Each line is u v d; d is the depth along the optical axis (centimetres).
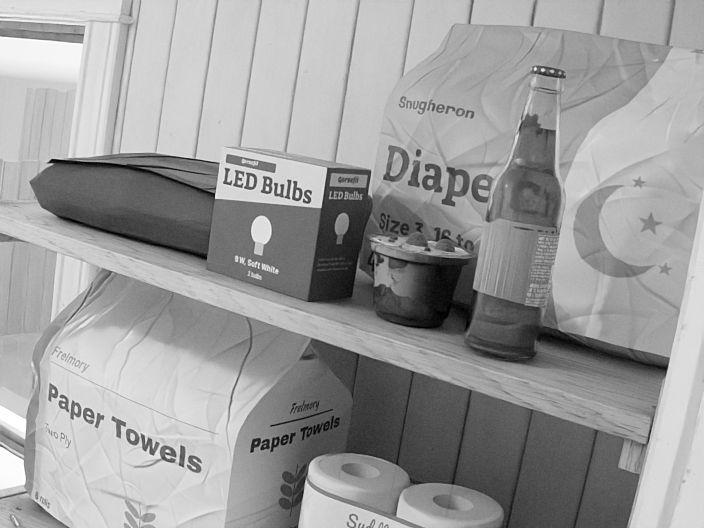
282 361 110.8
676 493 44.3
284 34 142.0
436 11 126.9
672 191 78.6
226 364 112.0
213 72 150.5
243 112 147.4
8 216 109.9
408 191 95.2
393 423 133.6
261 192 91.5
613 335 82.1
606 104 84.0
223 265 94.8
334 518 101.2
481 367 74.7
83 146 166.5
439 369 76.8
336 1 136.3
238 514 107.9
